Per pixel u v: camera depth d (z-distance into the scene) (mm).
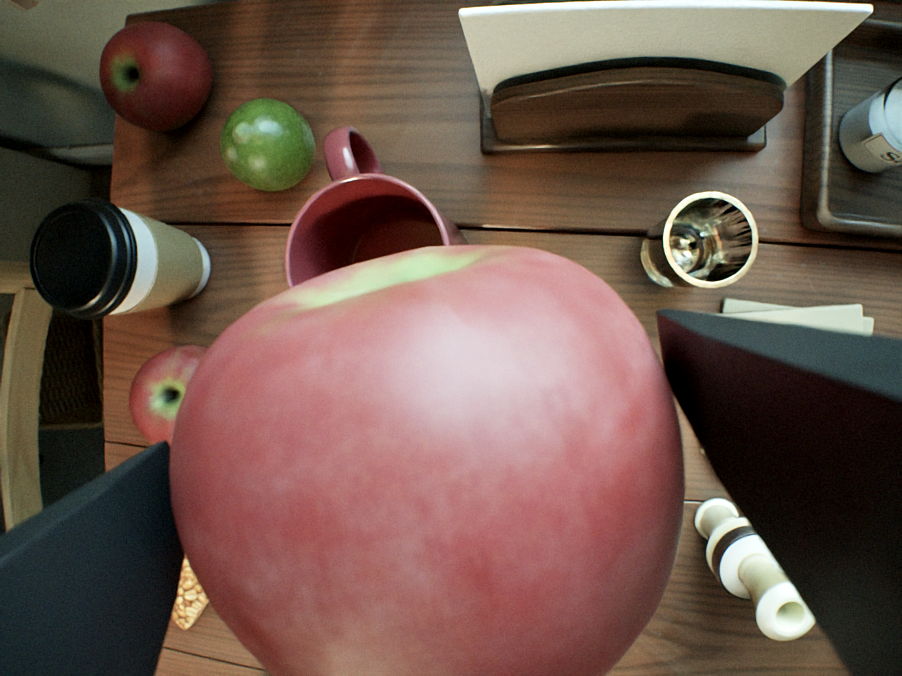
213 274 387
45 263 288
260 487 53
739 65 251
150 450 76
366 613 51
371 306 58
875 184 312
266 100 324
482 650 52
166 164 390
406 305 57
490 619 51
